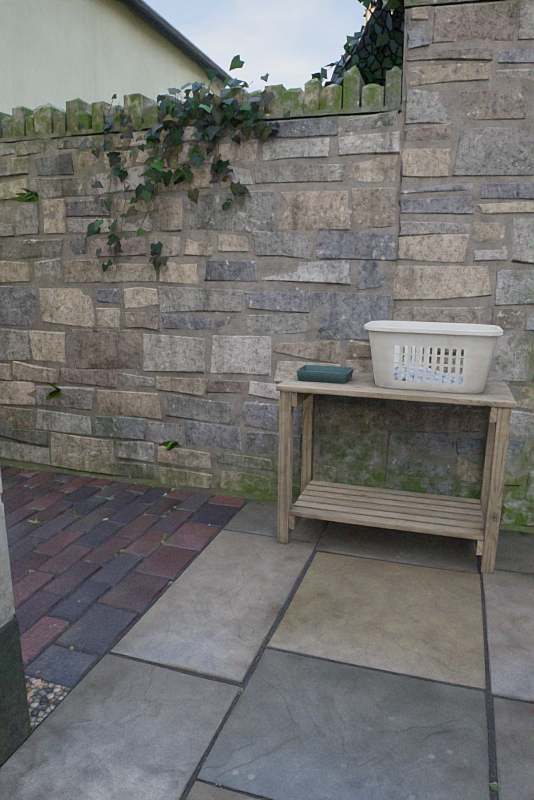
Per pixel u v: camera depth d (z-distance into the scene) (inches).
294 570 80.08
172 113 95.11
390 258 91.24
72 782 45.05
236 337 101.84
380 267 92.19
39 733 50.07
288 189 94.18
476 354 76.71
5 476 115.34
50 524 93.62
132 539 89.43
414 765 47.28
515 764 47.11
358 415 97.90
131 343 108.61
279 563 82.02
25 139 107.20
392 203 89.35
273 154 93.69
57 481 113.77
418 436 95.18
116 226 104.92
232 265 99.46
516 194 83.85
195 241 100.85
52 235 109.41
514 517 93.12
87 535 89.94
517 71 80.60
